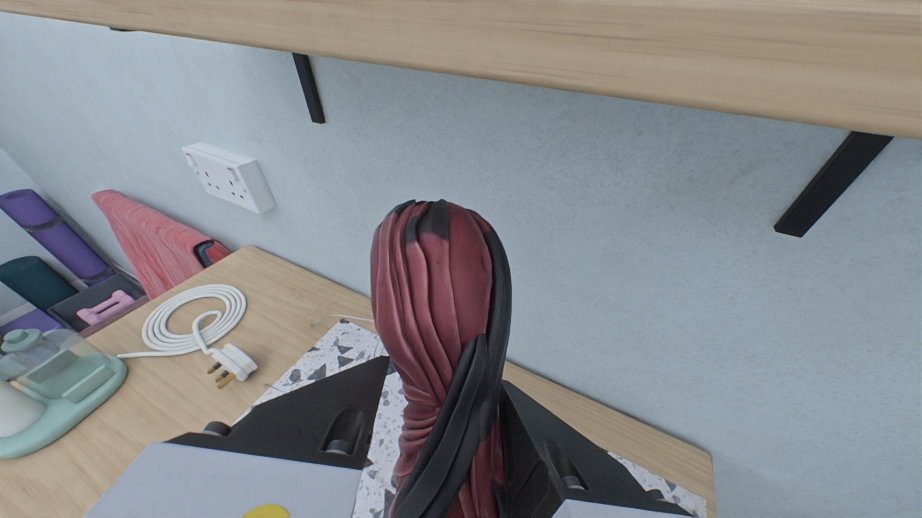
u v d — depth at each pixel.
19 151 1.253
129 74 0.527
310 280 0.608
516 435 0.112
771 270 0.252
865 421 0.290
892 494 0.322
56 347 1.318
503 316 0.125
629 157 0.251
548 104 0.256
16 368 1.300
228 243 0.779
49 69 0.664
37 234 1.457
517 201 0.323
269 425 0.077
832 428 0.310
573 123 0.256
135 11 0.150
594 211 0.291
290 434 0.076
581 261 0.330
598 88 0.082
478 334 0.120
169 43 0.432
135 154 0.719
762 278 0.259
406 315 0.116
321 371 0.465
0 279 1.405
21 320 1.434
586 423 0.420
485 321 0.122
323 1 0.103
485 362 0.120
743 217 0.239
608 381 0.423
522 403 0.124
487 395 0.121
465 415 0.117
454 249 0.123
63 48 0.581
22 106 0.896
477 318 0.119
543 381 0.464
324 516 0.060
